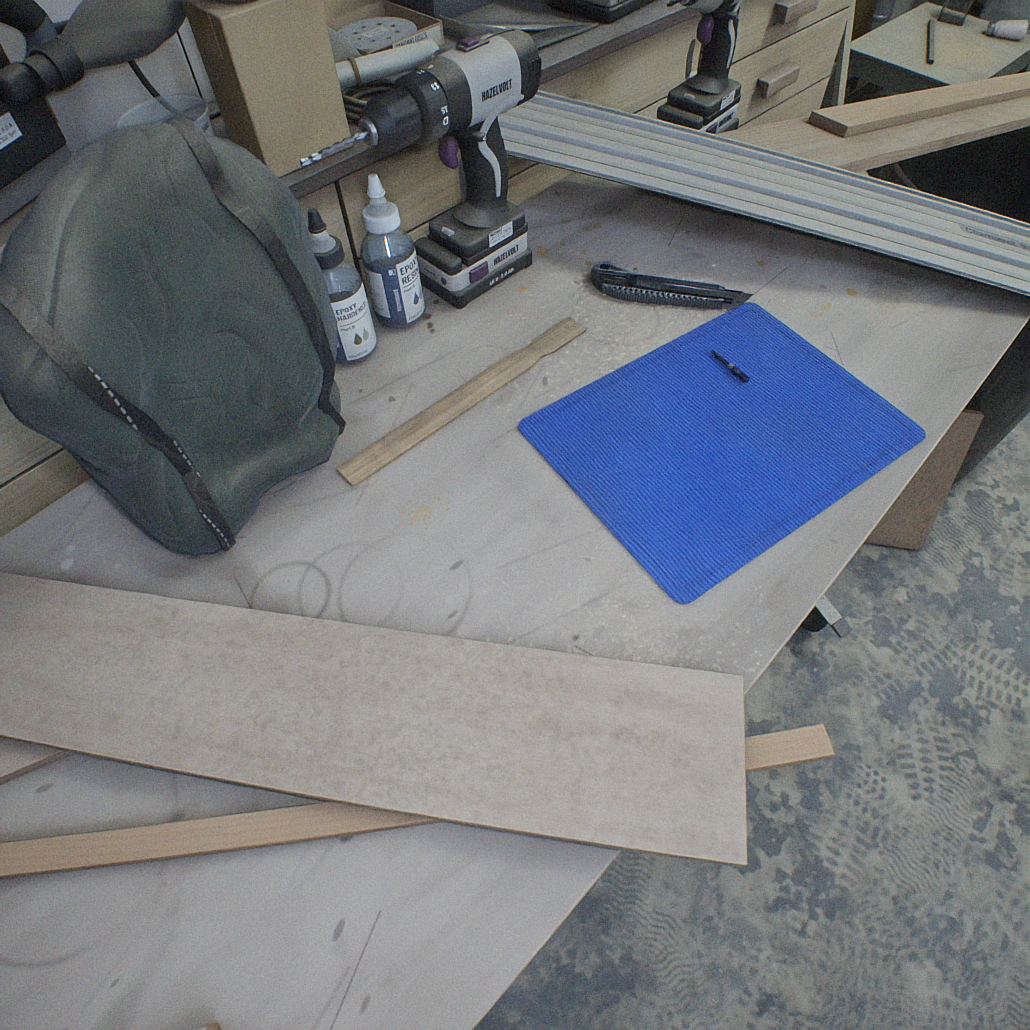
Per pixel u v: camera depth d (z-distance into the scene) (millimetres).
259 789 464
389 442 631
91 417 406
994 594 1440
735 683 471
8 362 382
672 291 727
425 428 639
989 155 1370
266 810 445
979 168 1394
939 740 1273
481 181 679
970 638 1386
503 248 733
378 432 642
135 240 412
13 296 377
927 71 1877
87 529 591
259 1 679
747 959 1088
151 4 685
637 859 1181
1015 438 1680
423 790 438
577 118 794
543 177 1141
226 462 534
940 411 636
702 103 853
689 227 810
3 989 398
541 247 796
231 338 472
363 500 599
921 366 670
